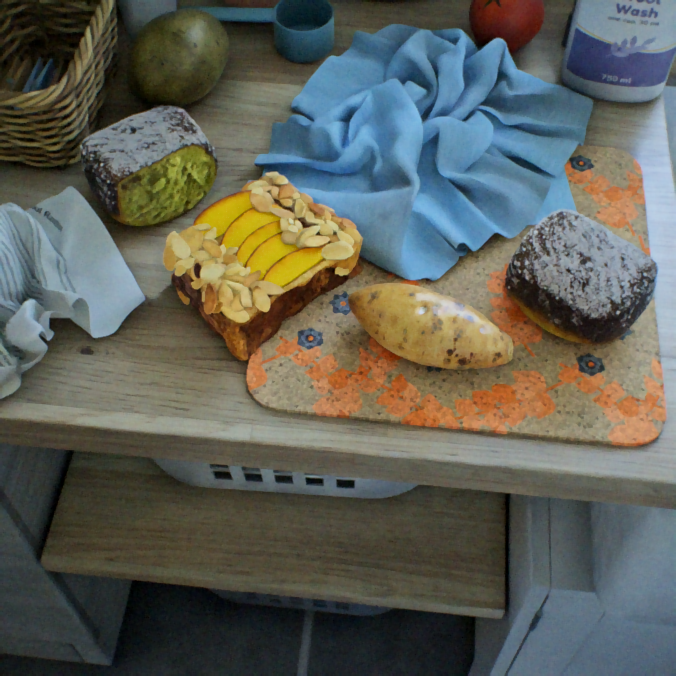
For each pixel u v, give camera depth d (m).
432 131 0.720
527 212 0.704
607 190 0.730
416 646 1.423
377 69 0.811
